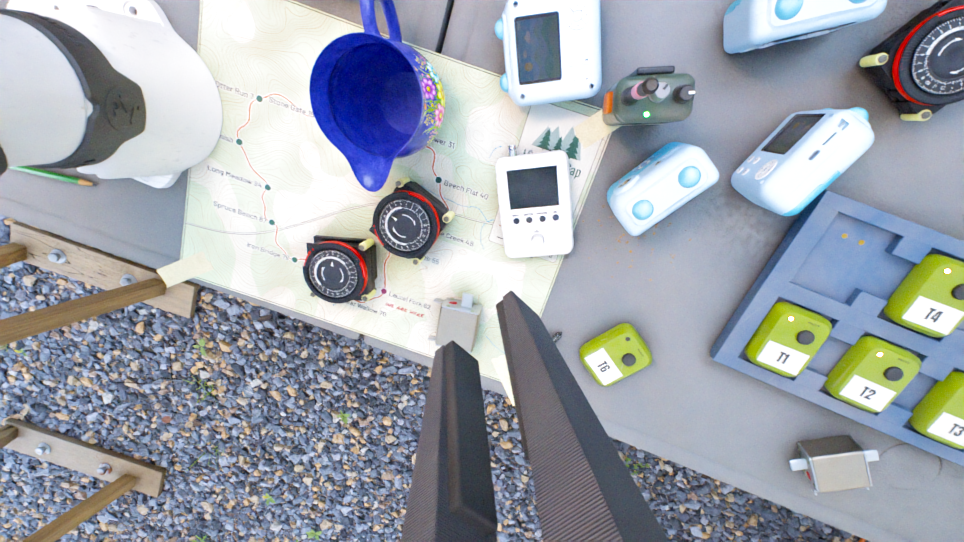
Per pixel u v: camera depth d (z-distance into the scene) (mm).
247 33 523
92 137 432
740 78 477
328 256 535
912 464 570
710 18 465
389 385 1509
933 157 477
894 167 484
